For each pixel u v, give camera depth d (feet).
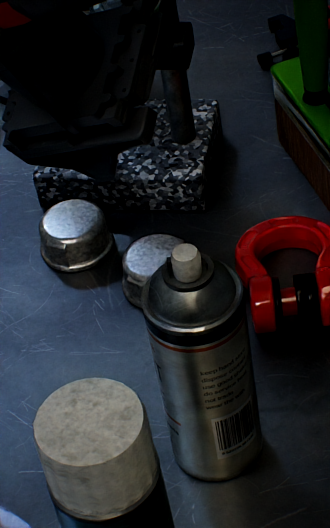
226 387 2.751
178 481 2.994
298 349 3.233
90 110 2.376
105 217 3.675
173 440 2.953
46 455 2.239
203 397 2.755
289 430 3.057
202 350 2.647
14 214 3.735
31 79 2.354
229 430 2.853
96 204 3.585
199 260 2.595
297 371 3.182
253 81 4.036
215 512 2.920
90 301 3.446
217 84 4.049
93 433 2.257
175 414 2.843
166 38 2.467
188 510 2.934
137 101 2.404
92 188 3.638
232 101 3.978
